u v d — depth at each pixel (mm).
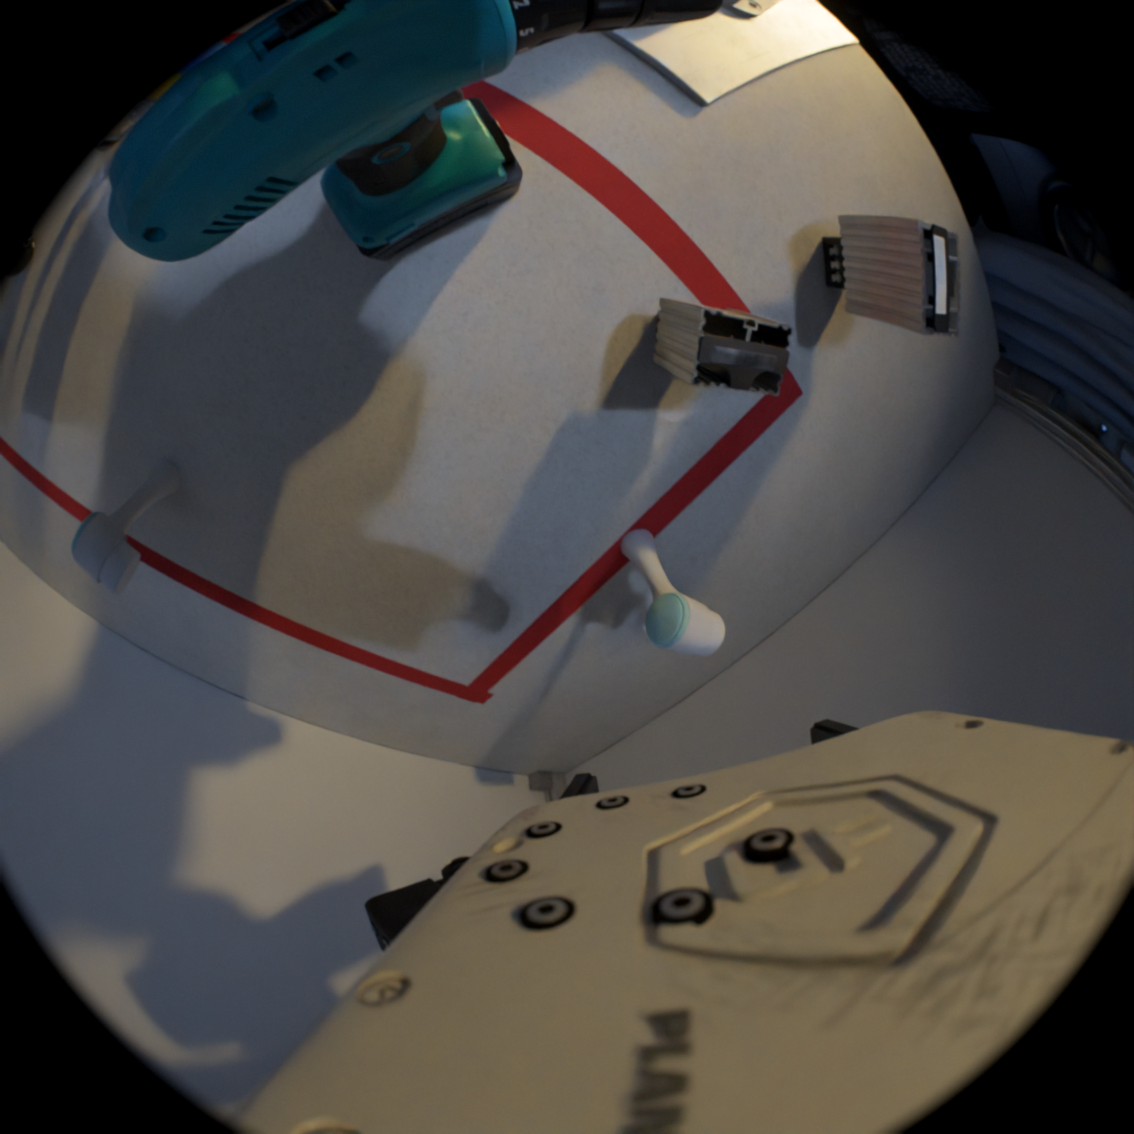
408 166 102
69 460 166
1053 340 284
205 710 412
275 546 328
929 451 387
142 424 198
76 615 270
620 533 401
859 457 380
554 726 655
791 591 526
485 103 122
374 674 484
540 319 251
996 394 322
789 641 560
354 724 562
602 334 266
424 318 233
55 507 181
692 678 631
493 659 501
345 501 318
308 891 353
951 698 322
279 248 161
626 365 286
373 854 466
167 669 390
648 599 476
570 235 209
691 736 629
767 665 575
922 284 135
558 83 115
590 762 782
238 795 376
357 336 229
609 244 217
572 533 390
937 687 344
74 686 225
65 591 251
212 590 340
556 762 770
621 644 527
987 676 287
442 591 410
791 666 540
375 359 245
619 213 200
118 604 306
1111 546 134
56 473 161
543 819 61
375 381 256
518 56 90
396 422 283
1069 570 204
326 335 221
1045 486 249
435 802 611
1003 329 444
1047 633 223
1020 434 290
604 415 313
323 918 337
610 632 506
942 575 385
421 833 549
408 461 307
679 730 654
